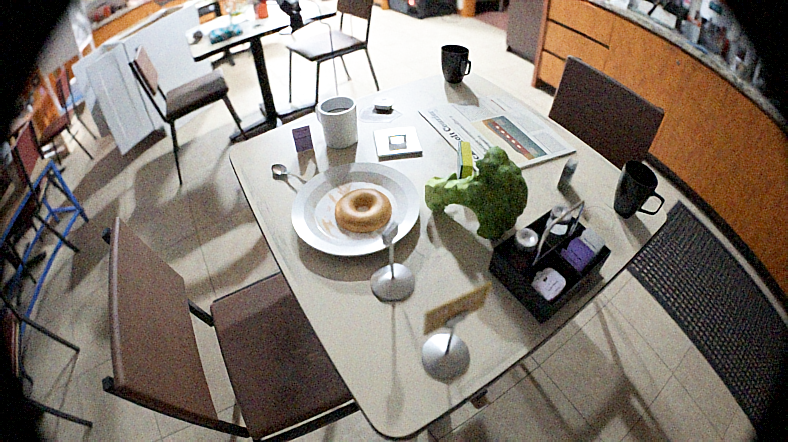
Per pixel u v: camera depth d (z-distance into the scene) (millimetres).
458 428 1105
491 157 554
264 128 2204
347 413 751
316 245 605
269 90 2024
